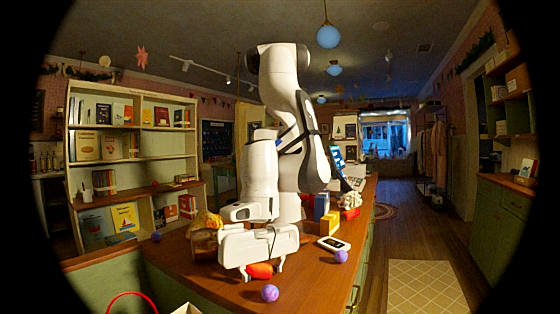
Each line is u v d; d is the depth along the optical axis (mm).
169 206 1861
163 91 4007
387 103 6857
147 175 1791
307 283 413
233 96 6098
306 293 377
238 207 403
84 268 354
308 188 448
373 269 1696
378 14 2013
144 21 1876
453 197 2935
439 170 2867
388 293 1316
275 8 1993
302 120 482
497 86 1241
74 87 1048
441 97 3609
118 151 1490
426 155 3533
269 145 455
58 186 2093
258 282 420
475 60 1885
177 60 3150
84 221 1174
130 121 1586
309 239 607
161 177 1937
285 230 457
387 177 6370
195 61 3298
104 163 1405
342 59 3481
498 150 2620
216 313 375
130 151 1491
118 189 1508
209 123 5217
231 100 6073
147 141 1806
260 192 424
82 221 1159
